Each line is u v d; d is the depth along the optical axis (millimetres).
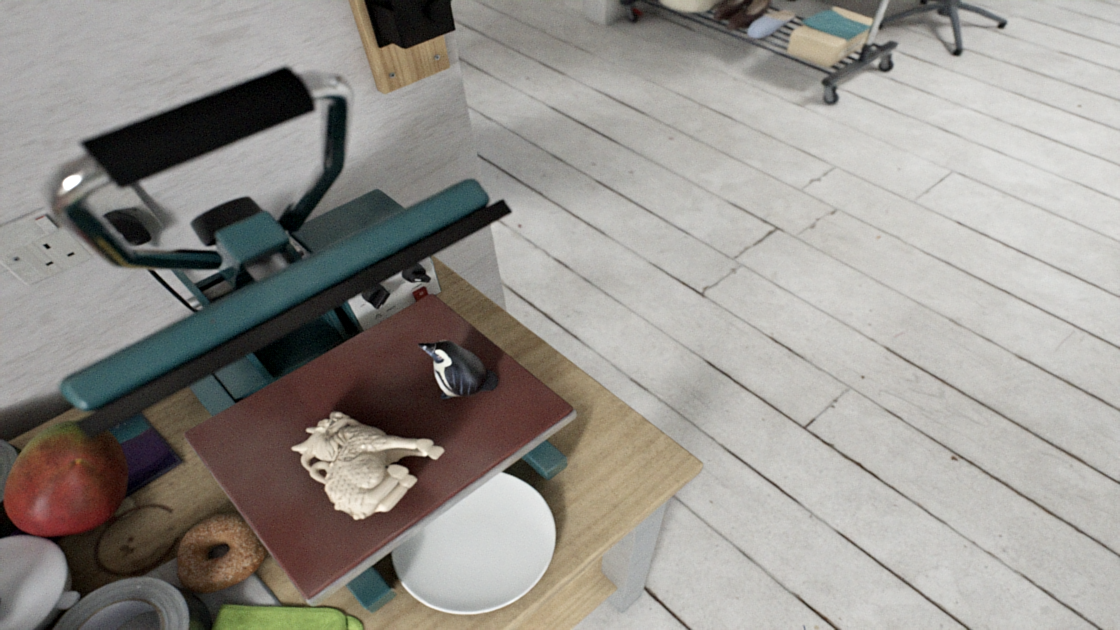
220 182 814
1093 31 2871
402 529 615
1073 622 1341
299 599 692
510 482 758
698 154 2371
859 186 2236
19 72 614
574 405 838
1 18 581
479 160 2378
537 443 688
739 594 1391
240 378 831
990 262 1994
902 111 2515
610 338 1839
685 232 2115
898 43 2625
